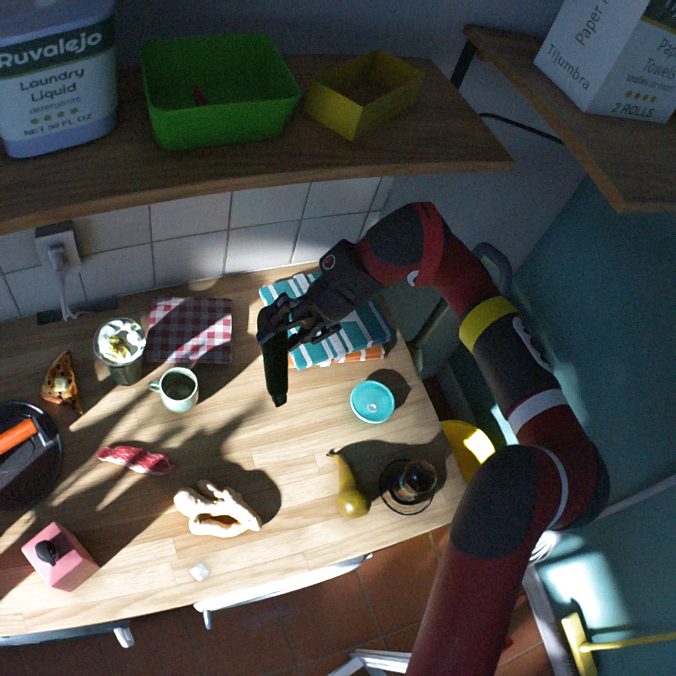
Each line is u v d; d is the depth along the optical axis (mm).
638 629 1266
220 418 994
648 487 1228
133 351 897
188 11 590
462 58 800
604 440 1380
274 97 606
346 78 658
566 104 657
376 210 1121
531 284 1570
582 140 611
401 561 1807
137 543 850
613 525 1372
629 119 700
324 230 1126
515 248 1489
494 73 855
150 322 1040
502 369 716
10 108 451
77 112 499
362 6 664
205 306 1080
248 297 1134
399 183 1076
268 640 1589
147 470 908
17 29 387
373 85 703
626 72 595
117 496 882
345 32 702
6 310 968
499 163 673
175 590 825
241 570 866
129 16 562
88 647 1444
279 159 583
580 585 1533
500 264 1050
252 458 969
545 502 509
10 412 901
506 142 1048
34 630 728
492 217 1302
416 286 800
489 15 726
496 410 1877
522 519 497
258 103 526
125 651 1469
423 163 632
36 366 963
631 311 1211
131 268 1016
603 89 618
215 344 1042
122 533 853
